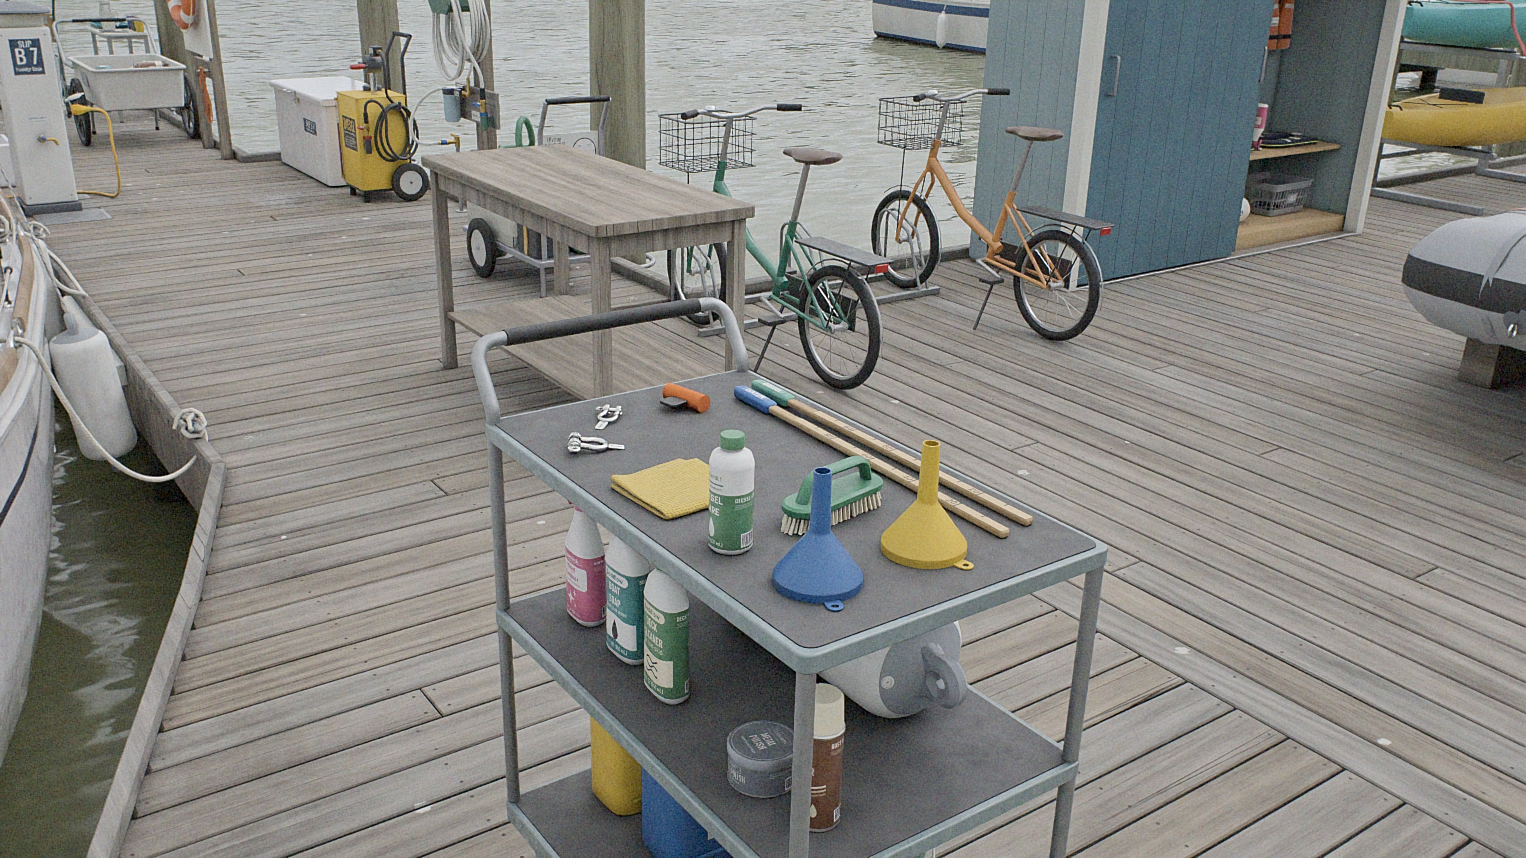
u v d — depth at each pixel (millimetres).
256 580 3669
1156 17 6473
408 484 4305
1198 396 5286
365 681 3207
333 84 9151
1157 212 6952
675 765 1948
